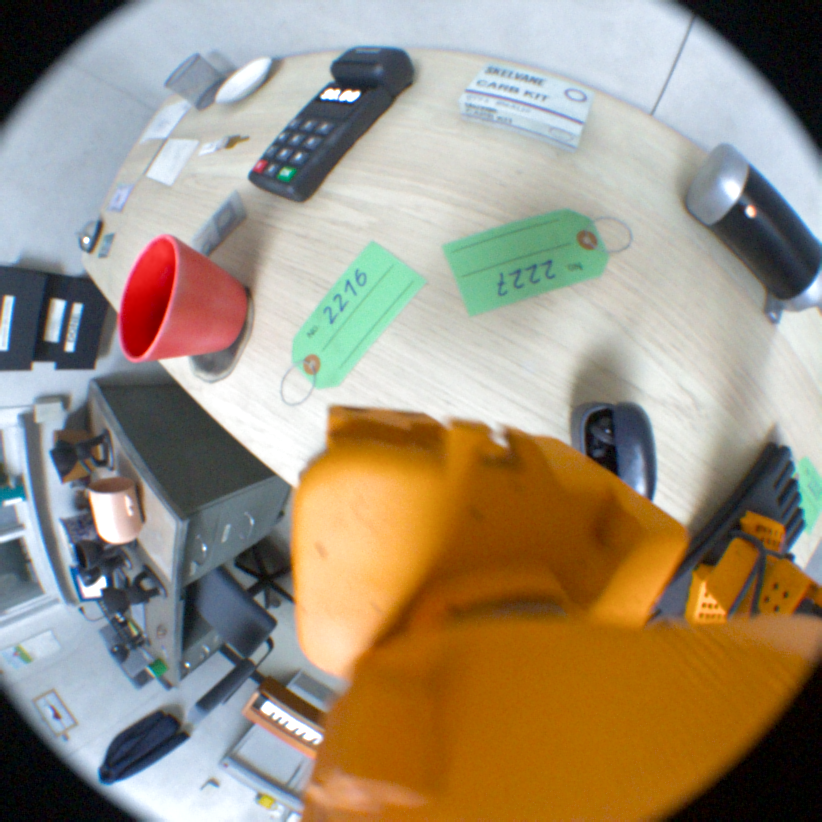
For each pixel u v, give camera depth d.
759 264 0.105
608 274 0.177
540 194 0.184
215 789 0.529
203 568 0.832
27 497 0.499
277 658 1.546
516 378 0.202
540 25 0.103
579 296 0.185
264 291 0.254
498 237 0.197
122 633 0.968
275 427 0.258
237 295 0.239
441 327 0.214
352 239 0.228
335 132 0.195
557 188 0.180
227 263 0.267
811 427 0.109
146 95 0.317
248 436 0.268
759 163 0.075
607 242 0.174
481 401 0.210
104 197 0.471
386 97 0.191
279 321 0.251
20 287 0.324
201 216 0.279
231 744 0.942
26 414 0.494
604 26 0.069
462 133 0.194
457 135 0.196
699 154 0.126
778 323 0.117
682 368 0.165
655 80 0.093
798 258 0.066
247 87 0.231
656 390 0.173
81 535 0.672
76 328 0.575
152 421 0.850
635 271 0.170
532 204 0.187
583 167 0.170
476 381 0.210
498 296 0.201
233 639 0.993
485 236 0.199
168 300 0.236
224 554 0.936
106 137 0.339
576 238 0.180
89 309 0.595
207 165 0.278
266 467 1.046
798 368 0.116
